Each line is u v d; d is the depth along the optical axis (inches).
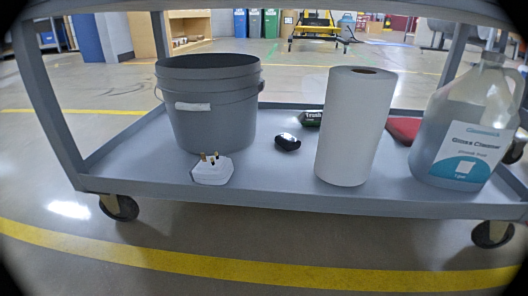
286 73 80.85
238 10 190.21
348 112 15.43
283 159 22.05
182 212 24.22
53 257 18.62
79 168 17.93
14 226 21.07
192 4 16.34
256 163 21.42
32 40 12.63
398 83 72.51
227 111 20.05
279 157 22.35
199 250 20.29
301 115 27.74
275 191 16.39
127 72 83.53
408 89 66.73
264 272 18.54
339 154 17.28
